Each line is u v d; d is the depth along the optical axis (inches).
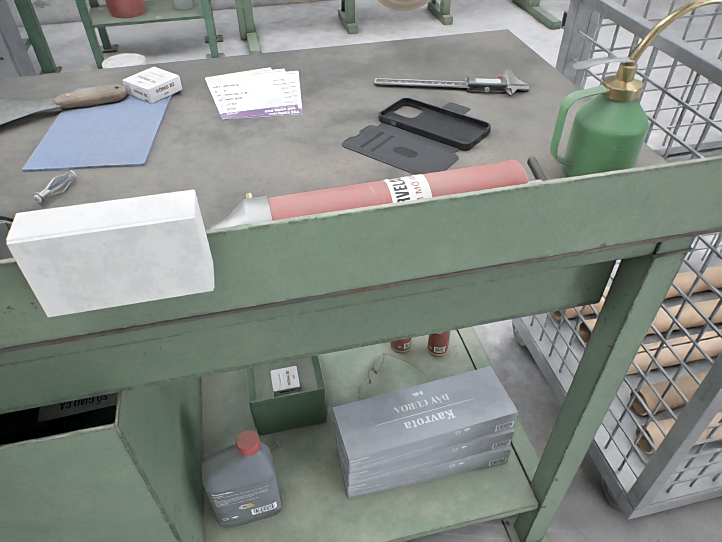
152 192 25.40
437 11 138.19
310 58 36.61
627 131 23.29
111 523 29.32
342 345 26.81
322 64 35.86
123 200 15.68
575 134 24.67
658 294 26.48
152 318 19.27
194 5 120.30
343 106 31.48
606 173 19.69
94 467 25.75
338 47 37.95
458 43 38.24
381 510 40.71
